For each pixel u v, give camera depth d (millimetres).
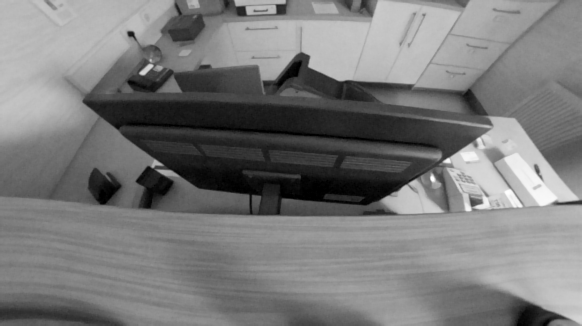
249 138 205
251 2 1214
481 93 1683
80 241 186
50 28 564
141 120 219
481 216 196
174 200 579
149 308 156
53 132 597
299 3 1424
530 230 183
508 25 1185
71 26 628
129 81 832
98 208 208
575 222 185
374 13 1248
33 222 196
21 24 502
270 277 174
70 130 664
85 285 162
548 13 1093
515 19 1143
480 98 1700
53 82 587
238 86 731
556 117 1025
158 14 1094
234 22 1334
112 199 578
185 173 332
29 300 153
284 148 207
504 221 191
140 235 193
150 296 162
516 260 168
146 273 173
